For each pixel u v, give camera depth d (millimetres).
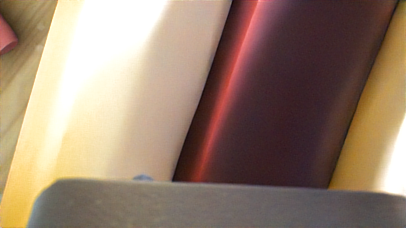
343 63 149
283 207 89
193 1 143
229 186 93
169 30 142
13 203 155
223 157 151
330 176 159
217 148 151
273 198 90
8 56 291
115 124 144
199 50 149
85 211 86
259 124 150
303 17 146
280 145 150
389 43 155
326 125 152
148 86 143
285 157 151
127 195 89
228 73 150
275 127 150
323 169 155
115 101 143
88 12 146
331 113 152
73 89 147
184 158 155
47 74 152
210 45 150
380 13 149
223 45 151
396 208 90
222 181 152
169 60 145
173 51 144
